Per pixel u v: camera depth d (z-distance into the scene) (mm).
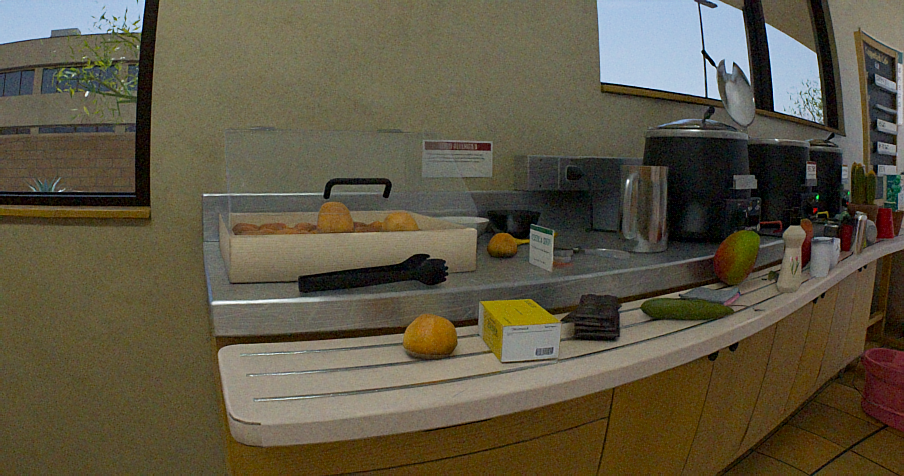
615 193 1652
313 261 906
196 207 1297
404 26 1454
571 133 1638
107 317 1223
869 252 1112
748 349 1211
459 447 916
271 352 730
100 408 1208
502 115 1558
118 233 1232
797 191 1377
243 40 1319
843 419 1483
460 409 595
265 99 1343
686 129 1257
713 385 1161
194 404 1300
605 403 1025
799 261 893
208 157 1303
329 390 617
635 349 728
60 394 1164
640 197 1164
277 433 527
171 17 1255
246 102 1328
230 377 635
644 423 1074
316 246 907
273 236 885
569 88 1632
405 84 1460
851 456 1278
